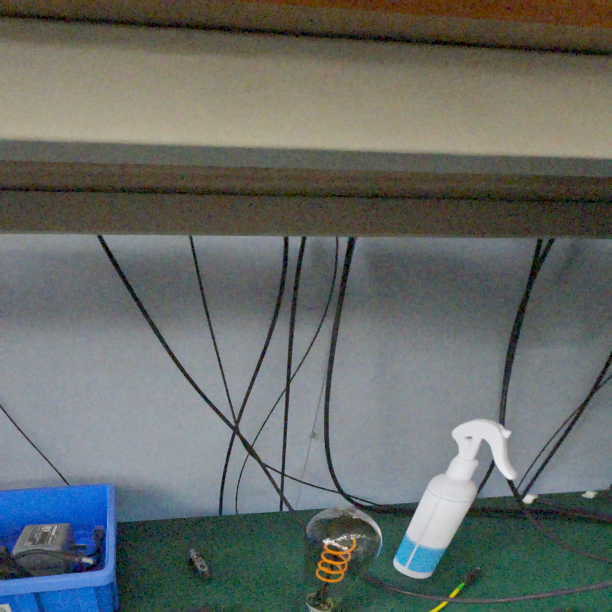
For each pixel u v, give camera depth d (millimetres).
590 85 122
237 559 471
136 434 519
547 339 508
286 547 492
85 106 111
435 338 489
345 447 572
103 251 393
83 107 112
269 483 595
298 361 486
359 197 306
